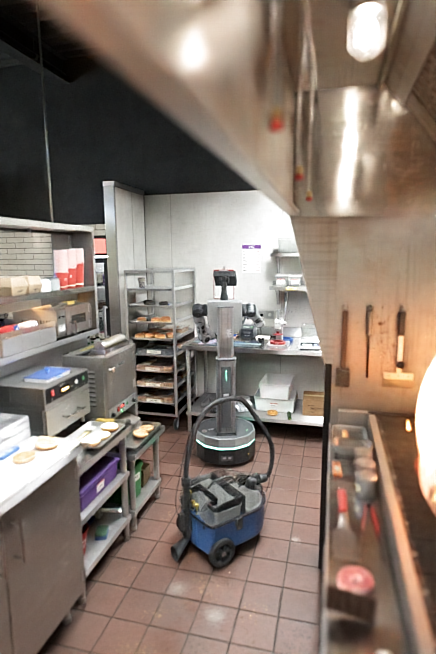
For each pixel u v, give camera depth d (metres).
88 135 4.871
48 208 5.140
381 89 2.005
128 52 0.415
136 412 3.163
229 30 0.833
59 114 4.917
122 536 2.786
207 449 3.672
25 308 2.569
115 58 0.428
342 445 1.971
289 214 2.115
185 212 4.738
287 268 4.563
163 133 4.658
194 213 4.715
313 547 2.668
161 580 2.407
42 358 2.737
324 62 1.775
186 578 2.420
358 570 1.200
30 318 2.757
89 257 3.091
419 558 1.163
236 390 4.923
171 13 0.548
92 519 2.644
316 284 2.233
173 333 4.270
